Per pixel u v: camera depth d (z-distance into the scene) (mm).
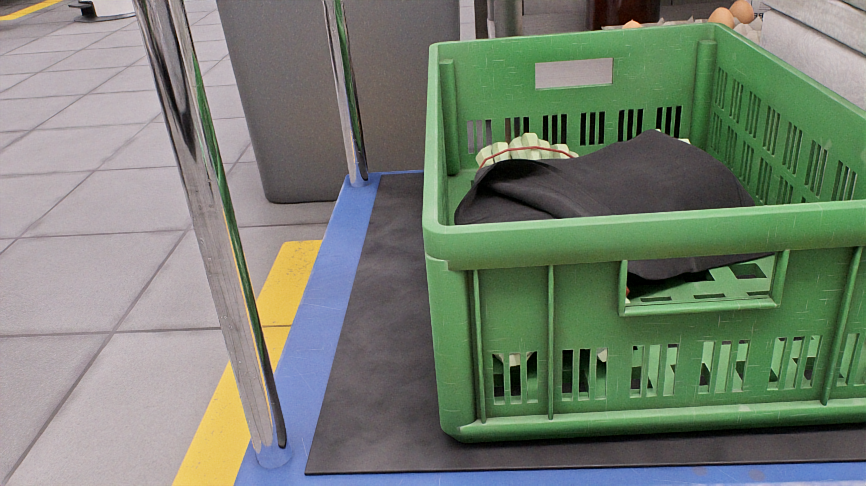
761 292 635
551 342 466
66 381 900
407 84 1193
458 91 869
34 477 759
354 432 535
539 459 498
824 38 678
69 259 1189
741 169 782
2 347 977
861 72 609
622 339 471
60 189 1461
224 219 428
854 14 622
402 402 560
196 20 2974
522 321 466
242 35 1163
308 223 1239
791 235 427
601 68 1115
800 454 484
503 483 486
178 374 895
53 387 891
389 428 536
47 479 755
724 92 816
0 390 894
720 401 495
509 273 449
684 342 472
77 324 1013
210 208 421
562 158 763
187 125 397
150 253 1186
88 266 1162
